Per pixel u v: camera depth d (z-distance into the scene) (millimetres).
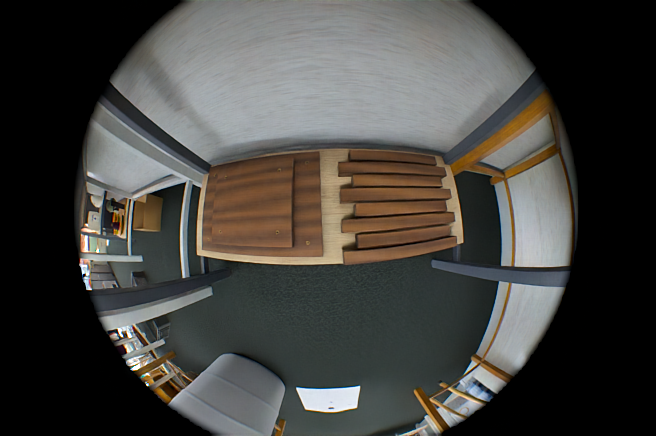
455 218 415
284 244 366
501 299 393
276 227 374
